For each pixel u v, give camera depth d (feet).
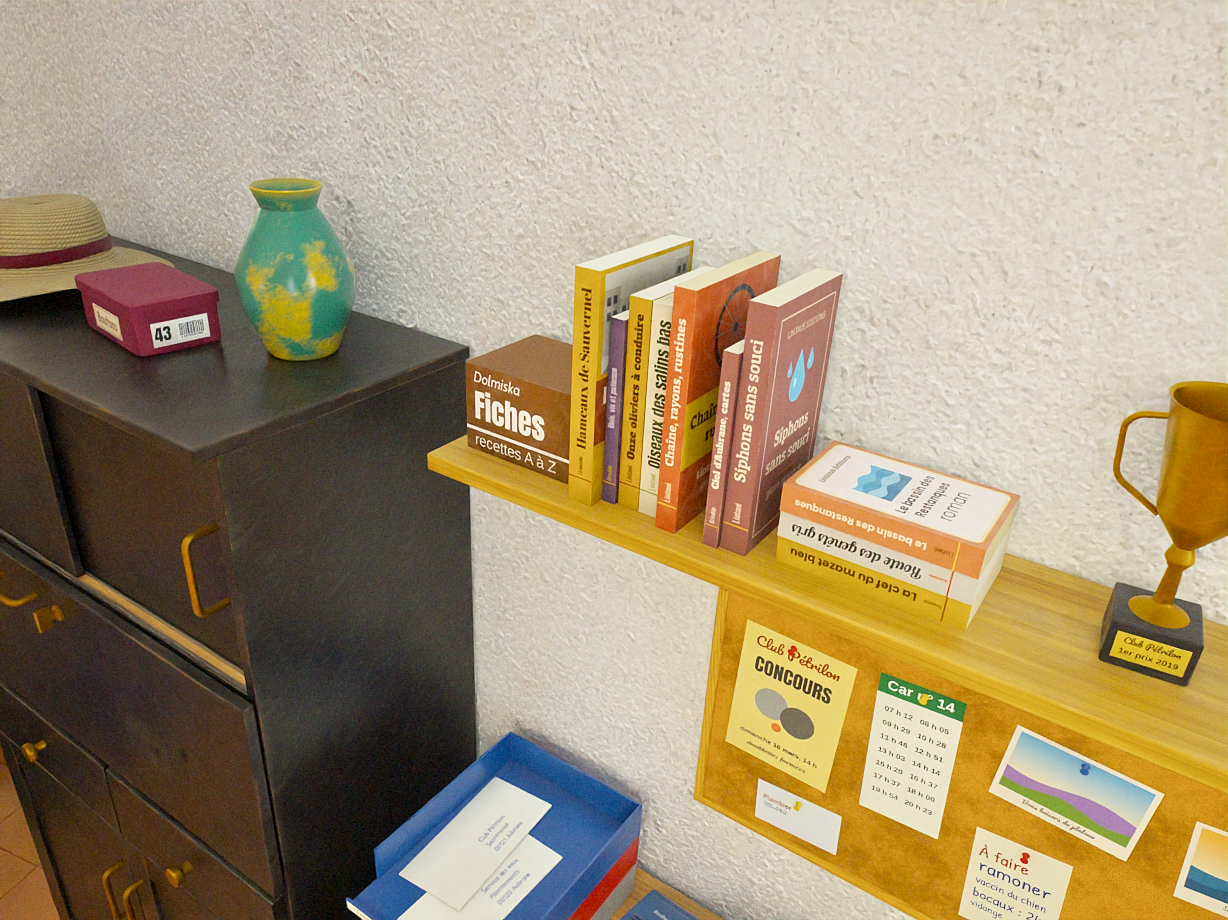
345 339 4.221
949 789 3.597
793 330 2.816
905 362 3.139
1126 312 2.707
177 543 3.889
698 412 3.033
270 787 4.043
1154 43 2.443
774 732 4.005
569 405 3.292
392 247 4.350
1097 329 2.767
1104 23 2.489
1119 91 2.525
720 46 3.111
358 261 4.520
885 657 3.547
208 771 4.199
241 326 4.307
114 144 5.348
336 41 4.085
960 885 3.734
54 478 4.264
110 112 5.257
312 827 4.356
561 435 3.367
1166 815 3.134
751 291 3.095
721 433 2.912
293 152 4.504
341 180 4.384
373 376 3.848
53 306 4.425
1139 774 3.136
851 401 3.303
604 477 3.300
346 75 4.124
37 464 4.276
